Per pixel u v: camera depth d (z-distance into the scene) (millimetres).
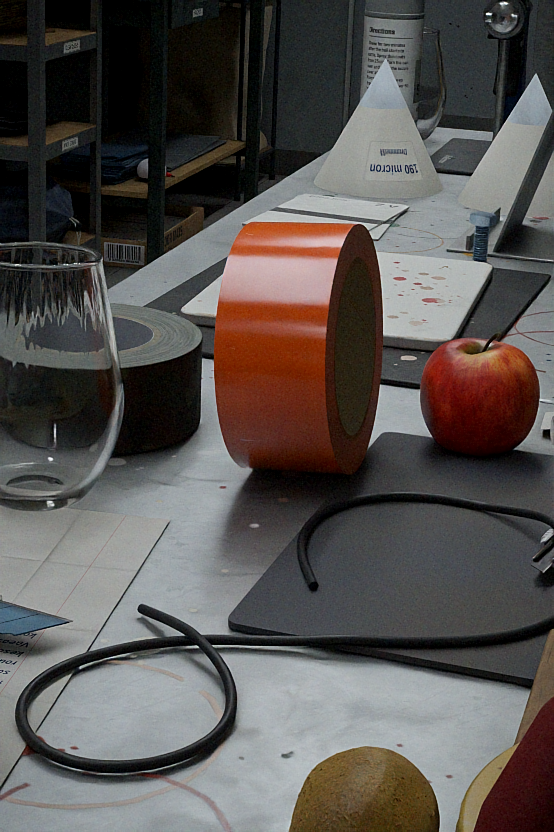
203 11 4862
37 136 4267
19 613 684
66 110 5448
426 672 674
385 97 1591
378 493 835
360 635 684
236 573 758
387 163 1581
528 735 204
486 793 423
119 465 881
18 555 764
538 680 567
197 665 672
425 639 684
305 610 715
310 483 868
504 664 675
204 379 1027
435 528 807
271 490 856
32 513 811
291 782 591
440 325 1117
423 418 913
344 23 6083
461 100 6162
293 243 823
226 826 561
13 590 728
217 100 5787
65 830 557
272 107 6148
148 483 859
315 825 506
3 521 801
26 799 574
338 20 6086
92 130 4605
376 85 1595
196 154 5313
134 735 618
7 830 555
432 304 1167
